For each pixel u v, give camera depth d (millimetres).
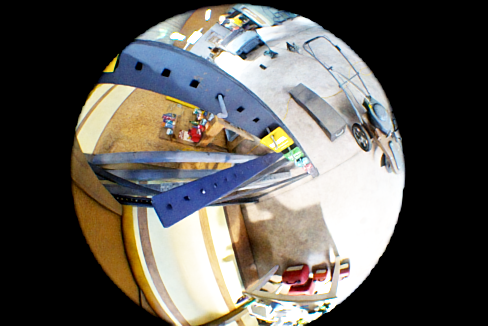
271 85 1794
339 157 946
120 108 837
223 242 1420
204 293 762
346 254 588
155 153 858
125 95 1022
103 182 589
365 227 517
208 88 140
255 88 2122
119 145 790
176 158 940
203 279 904
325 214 988
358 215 648
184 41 3524
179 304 452
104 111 643
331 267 662
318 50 839
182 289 650
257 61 2192
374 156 551
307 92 1036
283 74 1578
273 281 1180
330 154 1039
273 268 1179
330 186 1005
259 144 1878
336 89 866
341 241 721
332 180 995
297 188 1327
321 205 1052
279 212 1457
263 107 200
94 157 434
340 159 935
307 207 1182
